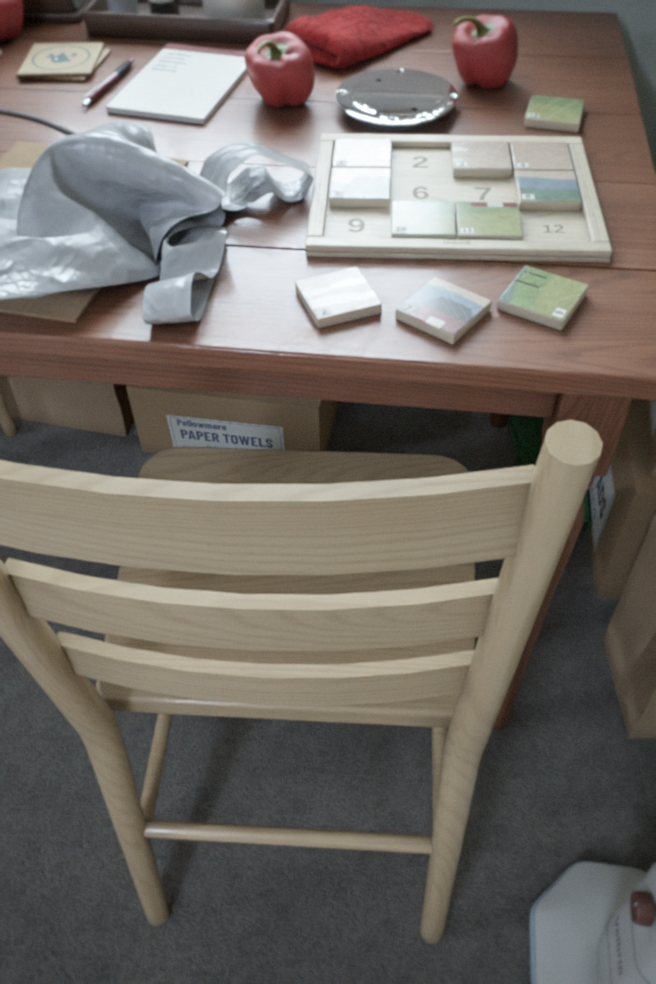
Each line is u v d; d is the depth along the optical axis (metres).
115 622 0.609
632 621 1.299
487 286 0.807
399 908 1.150
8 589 0.598
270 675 0.680
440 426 1.750
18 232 0.811
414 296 0.781
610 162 0.954
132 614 0.597
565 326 0.766
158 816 1.237
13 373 0.892
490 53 1.026
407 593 0.579
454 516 0.472
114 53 1.172
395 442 1.723
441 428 1.746
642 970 0.841
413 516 0.468
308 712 0.861
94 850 1.207
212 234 0.822
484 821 1.223
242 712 0.870
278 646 0.608
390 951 1.116
